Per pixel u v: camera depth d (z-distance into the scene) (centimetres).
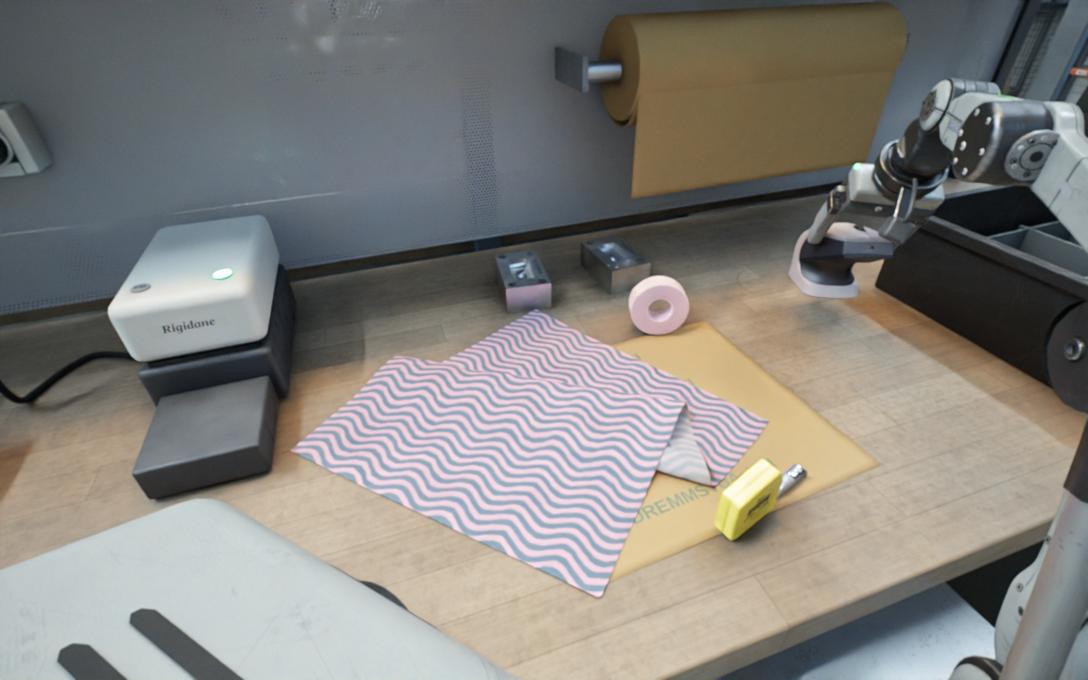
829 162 78.6
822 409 54.5
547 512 44.8
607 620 37.6
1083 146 30.4
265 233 61.9
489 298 73.7
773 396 56.2
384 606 8.7
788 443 50.8
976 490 46.0
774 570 40.4
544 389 55.2
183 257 54.8
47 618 7.2
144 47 57.5
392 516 45.0
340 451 50.9
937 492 45.9
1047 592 19.5
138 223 66.3
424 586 39.9
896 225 46.1
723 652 35.7
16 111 55.2
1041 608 19.7
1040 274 54.5
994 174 33.9
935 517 43.9
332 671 7.3
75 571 8.1
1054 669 19.8
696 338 65.1
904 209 46.9
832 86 71.7
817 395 56.3
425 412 54.6
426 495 46.5
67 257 66.9
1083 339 21.1
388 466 49.3
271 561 9.1
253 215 64.0
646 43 61.3
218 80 62.2
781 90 69.5
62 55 55.8
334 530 43.9
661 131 67.1
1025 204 76.0
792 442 50.9
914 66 91.6
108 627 7.3
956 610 51.3
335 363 62.4
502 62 70.0
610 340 65.1
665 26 62.4
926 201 49.5
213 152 64.8
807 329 66.2
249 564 8.9
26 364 63.3
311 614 8.2
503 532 43.3
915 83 93.6
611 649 36.0
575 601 38.7
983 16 90.6
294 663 7.3
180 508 10.0
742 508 39.4
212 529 9.6
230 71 62.1
